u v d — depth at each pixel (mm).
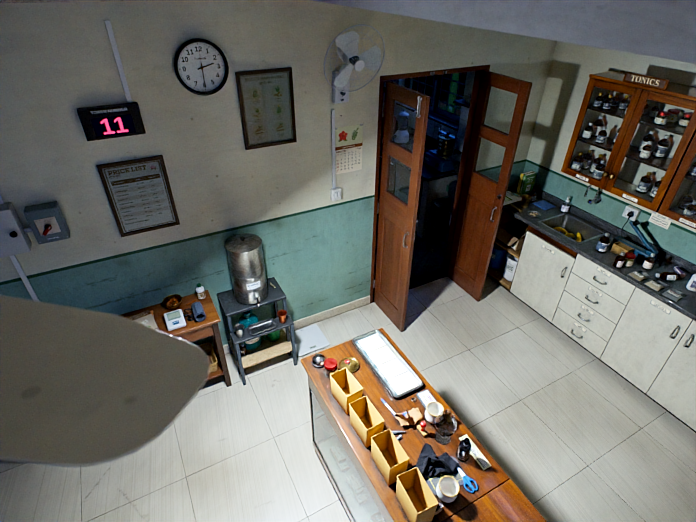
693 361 2909
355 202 3505
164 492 2702
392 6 696
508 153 3428
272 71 2638
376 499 1953
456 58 3265
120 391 266
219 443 2982
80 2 2038
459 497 1803
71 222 2544
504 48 3437
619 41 410
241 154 2834
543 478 2811
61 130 2288
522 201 4033
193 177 2758
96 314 339
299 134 2961
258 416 3165
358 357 2439
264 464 2862
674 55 374
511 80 3218
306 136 2994
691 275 3178
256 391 3349
